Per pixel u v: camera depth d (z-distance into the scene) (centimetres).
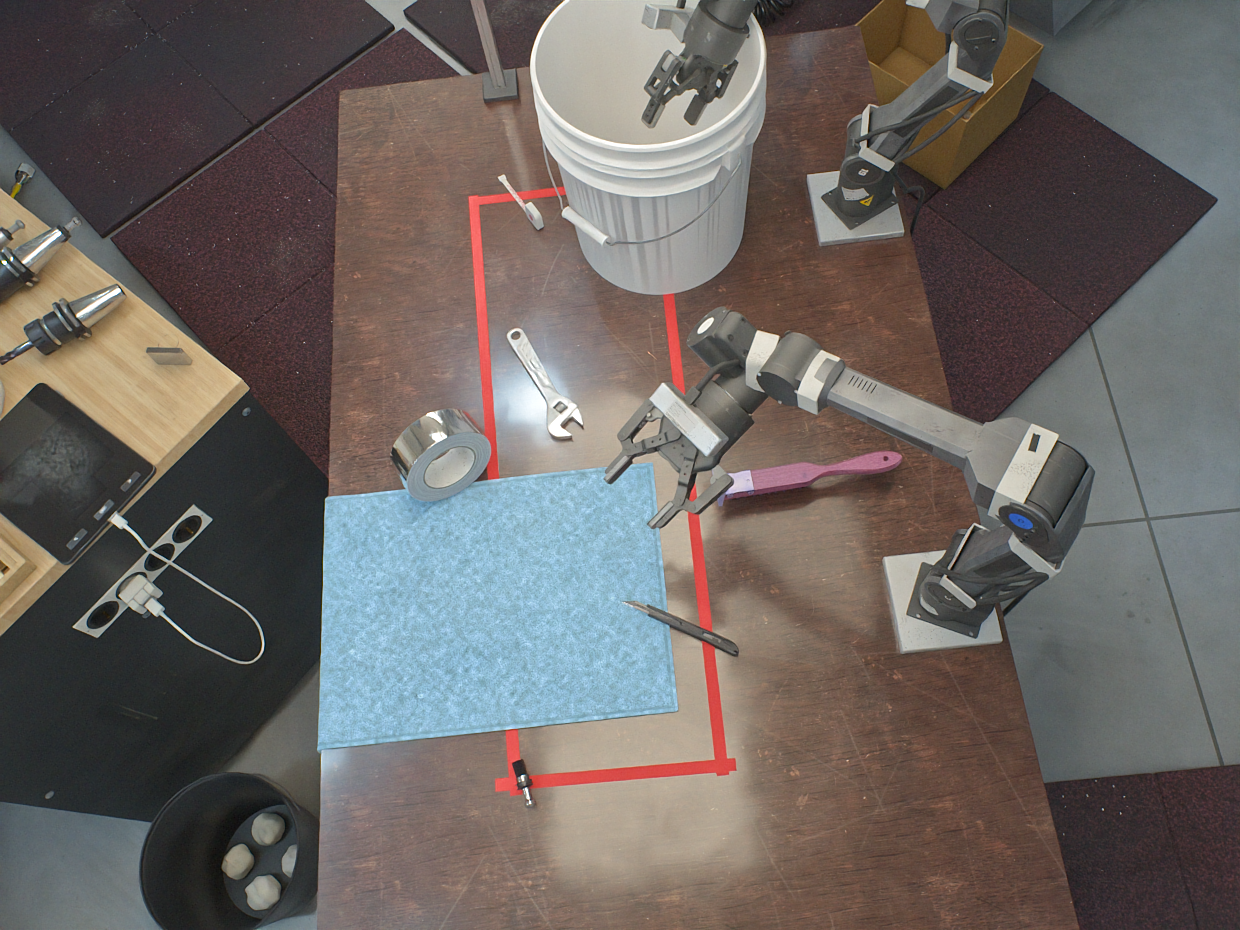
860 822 126.2
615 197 136.0
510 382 153.9
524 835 128.4
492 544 143.4
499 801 130.2
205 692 185.6
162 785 192.4
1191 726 202.2
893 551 139.4
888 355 151.1
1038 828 124.5
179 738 187.5
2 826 211.2
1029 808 125.4
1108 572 215.4
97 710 162.1
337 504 147.2
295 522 177.3
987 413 229.4
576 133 126.5
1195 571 214.1
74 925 202.6
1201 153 254.9
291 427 240.6
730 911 123.3
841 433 146.7
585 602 139.2
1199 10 272.7
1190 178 252.2
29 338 142.9
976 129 240.9
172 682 174.9
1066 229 246.7
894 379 149.5
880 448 145.4
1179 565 214.9
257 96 281.9
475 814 129.8
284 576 184.7
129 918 202.3
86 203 271.5
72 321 143.5
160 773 189.2
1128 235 244.8
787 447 146.5
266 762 212.4
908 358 150.7
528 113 174.0
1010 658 132.6
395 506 146.8
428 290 161.4
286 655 202.5
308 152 272.9
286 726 215.1
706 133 125.0
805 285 156.8
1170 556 215.8
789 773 129.0
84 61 291.9
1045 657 209.4
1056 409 230.7
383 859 128.5
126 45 293.1
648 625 137.3
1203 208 246.3
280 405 243.2
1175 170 253.4
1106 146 255.3
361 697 136.3
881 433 146.3
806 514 142.3
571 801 129.6
